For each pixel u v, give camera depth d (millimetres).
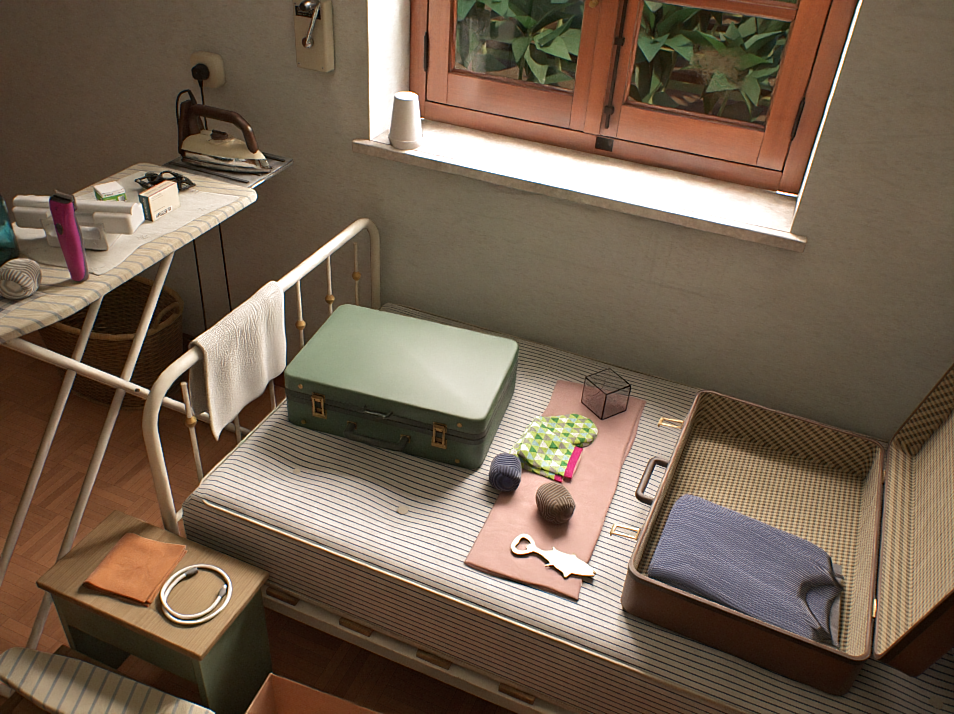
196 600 1536
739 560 1492
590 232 2018
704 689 1370
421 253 2252
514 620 1464
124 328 2800
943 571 1343
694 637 1430
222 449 2485
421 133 2101
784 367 2001
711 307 1995
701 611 1391
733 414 1862
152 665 1883
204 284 2656
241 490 1667
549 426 1861
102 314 2779
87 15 2279
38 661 1515
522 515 1654
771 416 1823
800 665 1358
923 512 1533
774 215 1895
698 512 1571
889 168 1678
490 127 2218
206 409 1751
